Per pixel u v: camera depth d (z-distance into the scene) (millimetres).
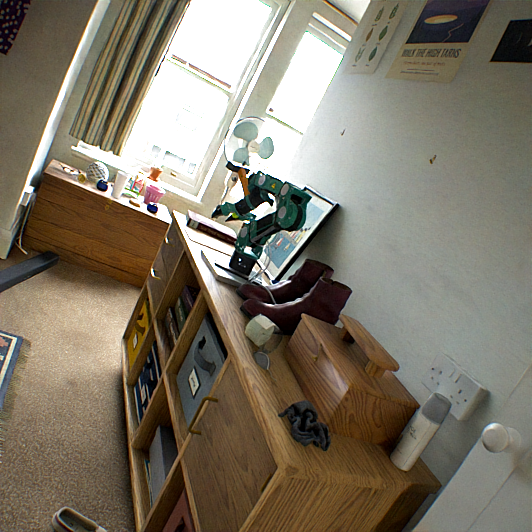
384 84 1688
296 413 890
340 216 1664
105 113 2979
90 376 1985
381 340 1276
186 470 1097
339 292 1253
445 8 1489
